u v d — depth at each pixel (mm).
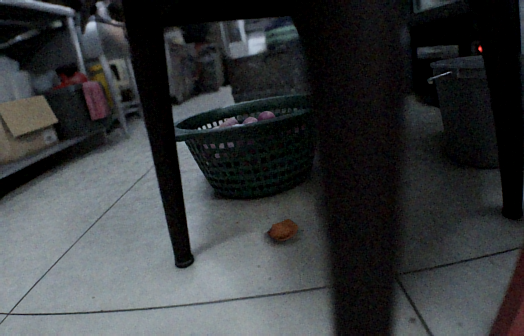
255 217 584
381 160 115
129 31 349
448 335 271
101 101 1604
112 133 2298
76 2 2718
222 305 376
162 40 364
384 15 101
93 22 1627
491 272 332
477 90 535
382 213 122
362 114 109
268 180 622
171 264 483
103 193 903
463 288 322
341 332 146
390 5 101
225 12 393
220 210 643
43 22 1573
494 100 327
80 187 1015
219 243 519
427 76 1166
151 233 599
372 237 124
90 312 400
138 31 344
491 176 555
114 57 1938
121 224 665
